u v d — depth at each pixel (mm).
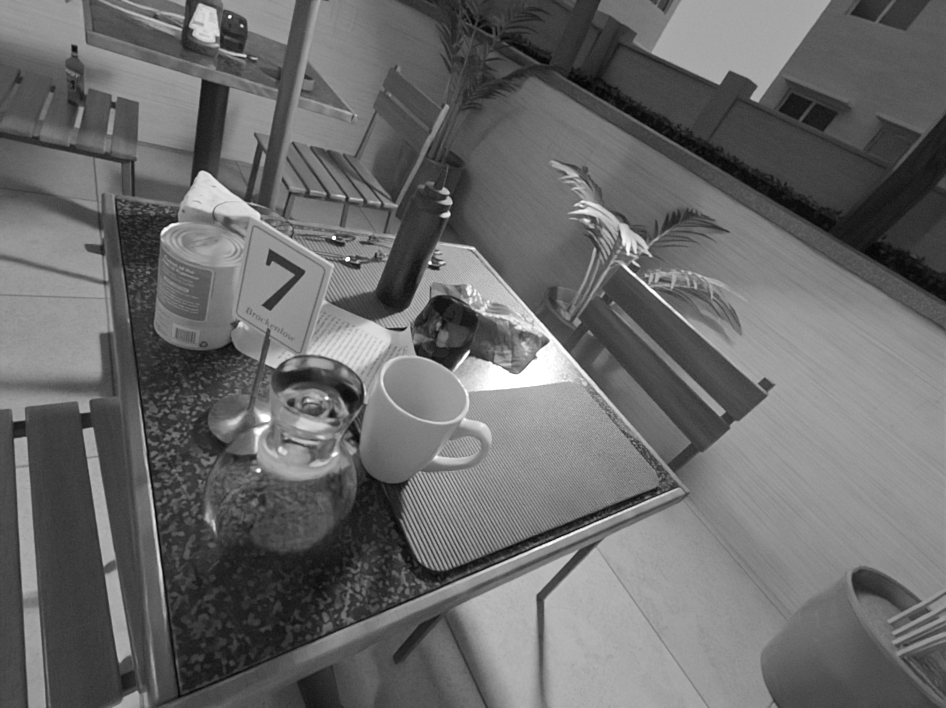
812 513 1628
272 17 2204
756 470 1760
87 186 1838
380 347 606
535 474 543
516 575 452
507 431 580
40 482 596
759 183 5484
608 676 1215
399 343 624
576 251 2368
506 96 2721
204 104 1435
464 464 433
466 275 870
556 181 2455
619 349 1081
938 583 1391
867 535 1515
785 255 1671
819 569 1617
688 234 1933
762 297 1730
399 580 386
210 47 1209
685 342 974
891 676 1124
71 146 1213
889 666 1127
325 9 2283
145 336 464
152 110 2219
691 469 1948
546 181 2507
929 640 1156
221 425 414
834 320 1567
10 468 594
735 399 893
